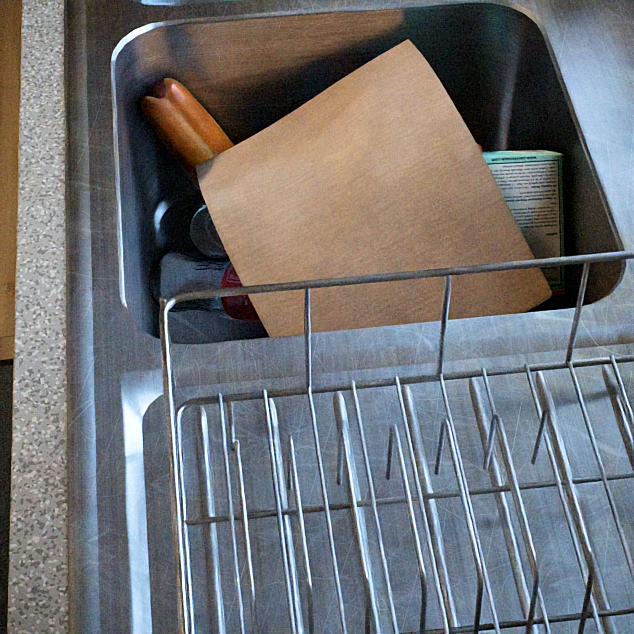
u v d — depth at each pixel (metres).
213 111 1.298
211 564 0.884
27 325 1.008
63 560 0.884
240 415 0.963
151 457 0.940
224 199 1.171
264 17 1.239
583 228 1.141
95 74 1.183
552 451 0.945
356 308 1.147
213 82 1.277
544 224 1.165
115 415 0.954
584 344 1.004
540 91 1.240
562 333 1.004
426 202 1.141
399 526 0.907
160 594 0.874
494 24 1.269
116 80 1.193
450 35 1.276
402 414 0.935
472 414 0.965
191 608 0.845
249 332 1.239
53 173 1.109
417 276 0.884
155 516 0.910
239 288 0.875
